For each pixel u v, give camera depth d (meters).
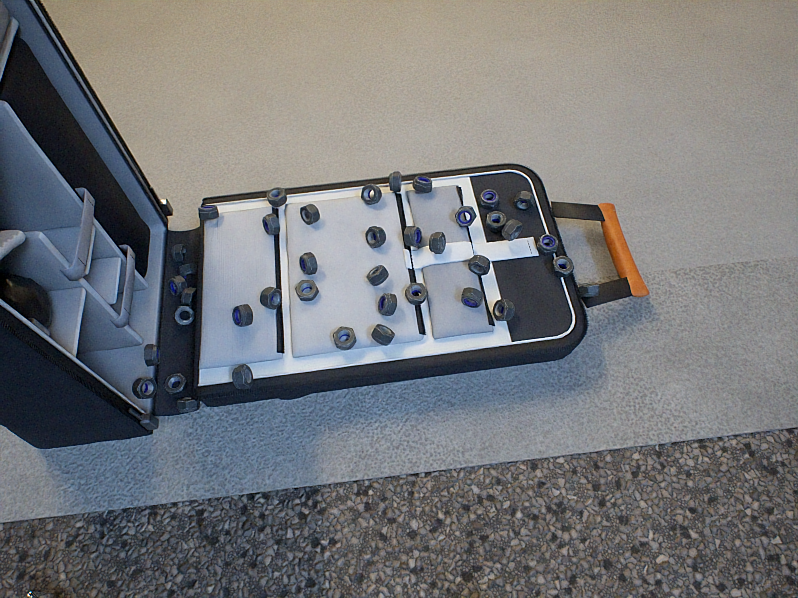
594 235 0.568
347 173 0.611
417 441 0.468
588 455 0.463
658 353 0.504
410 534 0.436
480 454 0.463
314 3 0.754
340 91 0.673
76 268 0.390
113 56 0.708
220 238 0.509
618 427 0.472
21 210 0.412
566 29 0.722
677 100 0.659
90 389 0.374
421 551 0.430
